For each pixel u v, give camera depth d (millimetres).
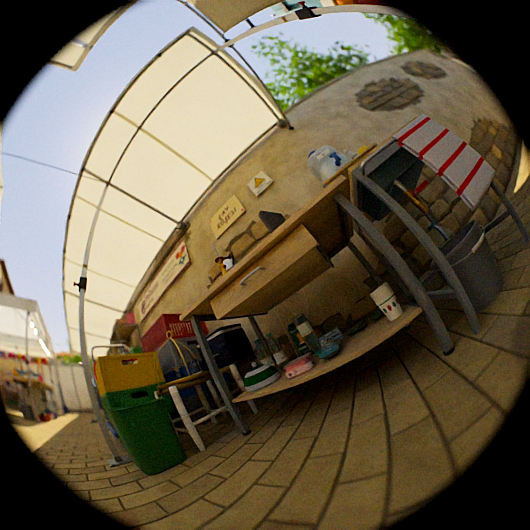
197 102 1078
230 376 1257
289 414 536
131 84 661
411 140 277
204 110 1163
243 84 1052
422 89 559
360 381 490
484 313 177
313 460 206
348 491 76
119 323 2100
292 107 1429
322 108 1232
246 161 1632
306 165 1226
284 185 1311
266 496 123
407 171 394
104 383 522
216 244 1606
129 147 1144
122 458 264
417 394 209
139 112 933
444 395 134
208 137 1389
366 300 860
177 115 1108
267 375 586
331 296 976
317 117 1246
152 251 2174
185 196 1799
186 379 603
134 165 1303
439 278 623
